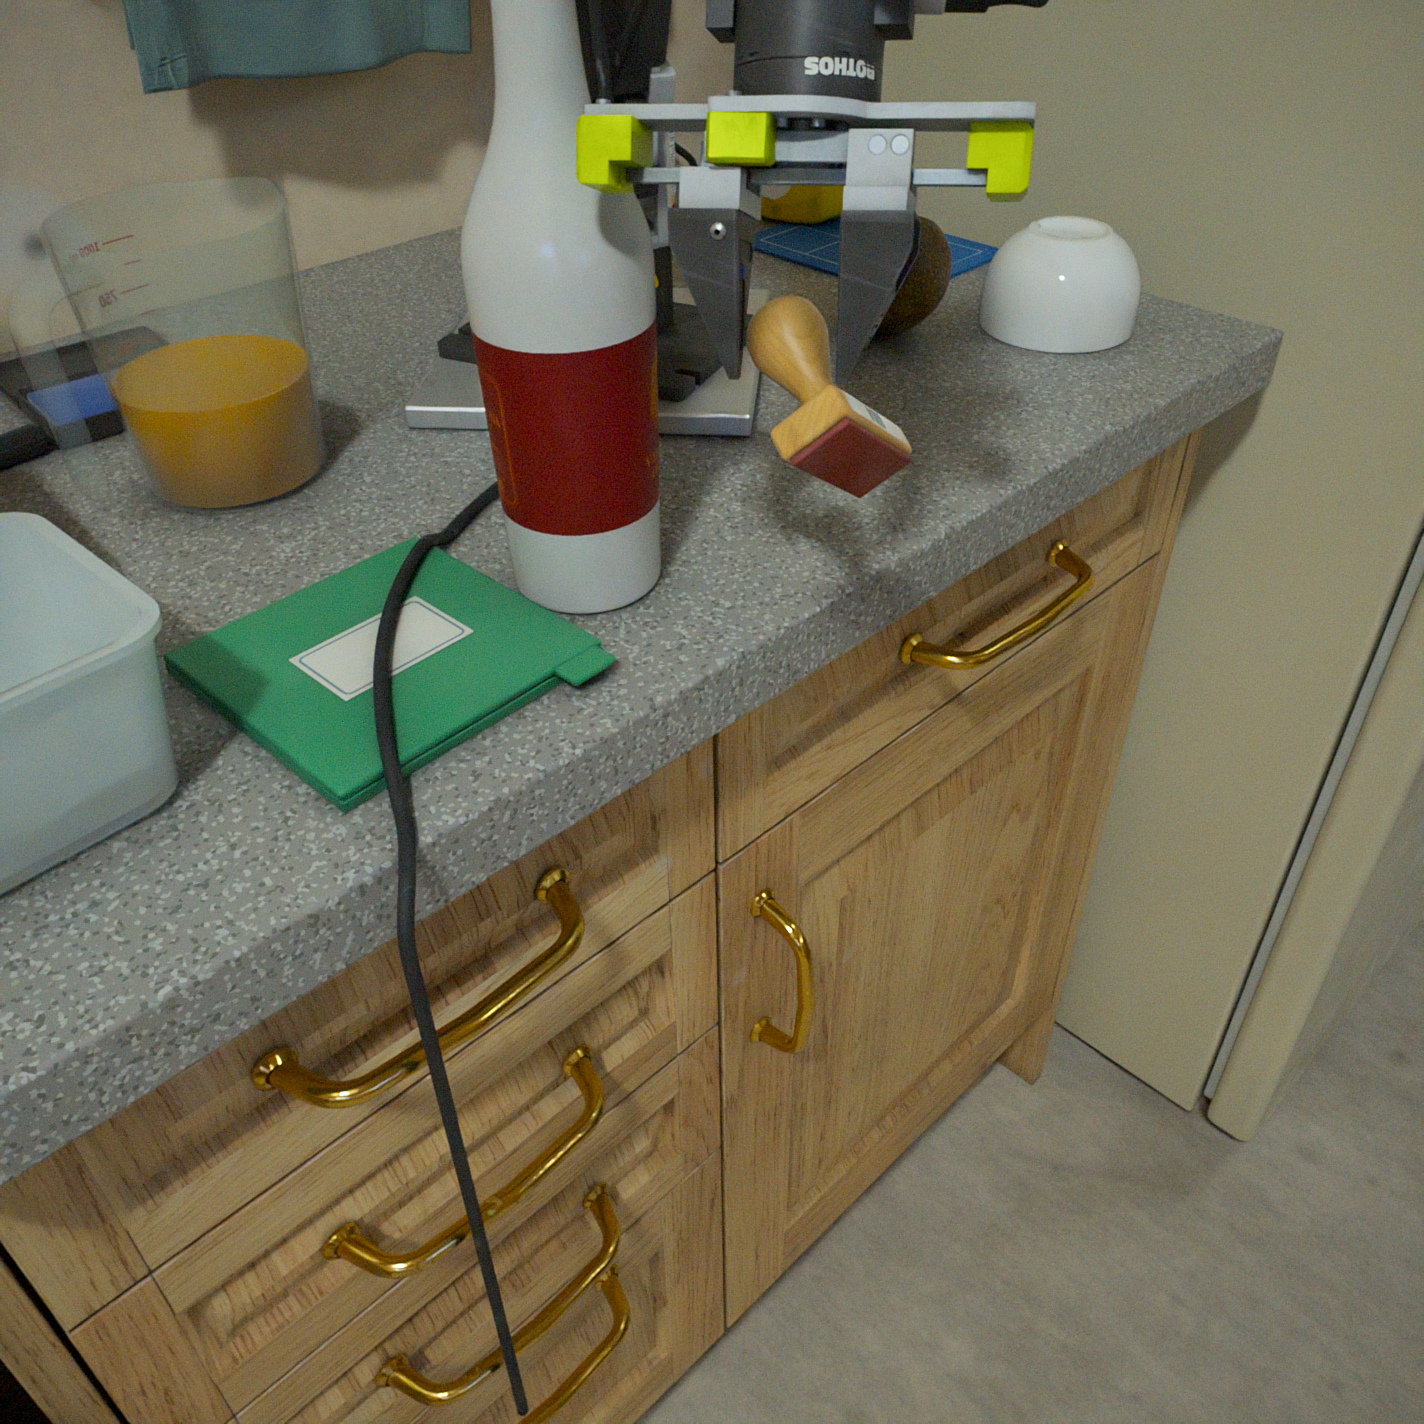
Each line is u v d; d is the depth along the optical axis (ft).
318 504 2.271
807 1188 3.568
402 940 1.504
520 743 1.728
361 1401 2.372
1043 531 2.770
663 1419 3.832
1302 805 3.568
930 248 2.644
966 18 3.238
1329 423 3.025
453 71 3.345
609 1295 2.776
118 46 2.770
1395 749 3.283
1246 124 2.859
